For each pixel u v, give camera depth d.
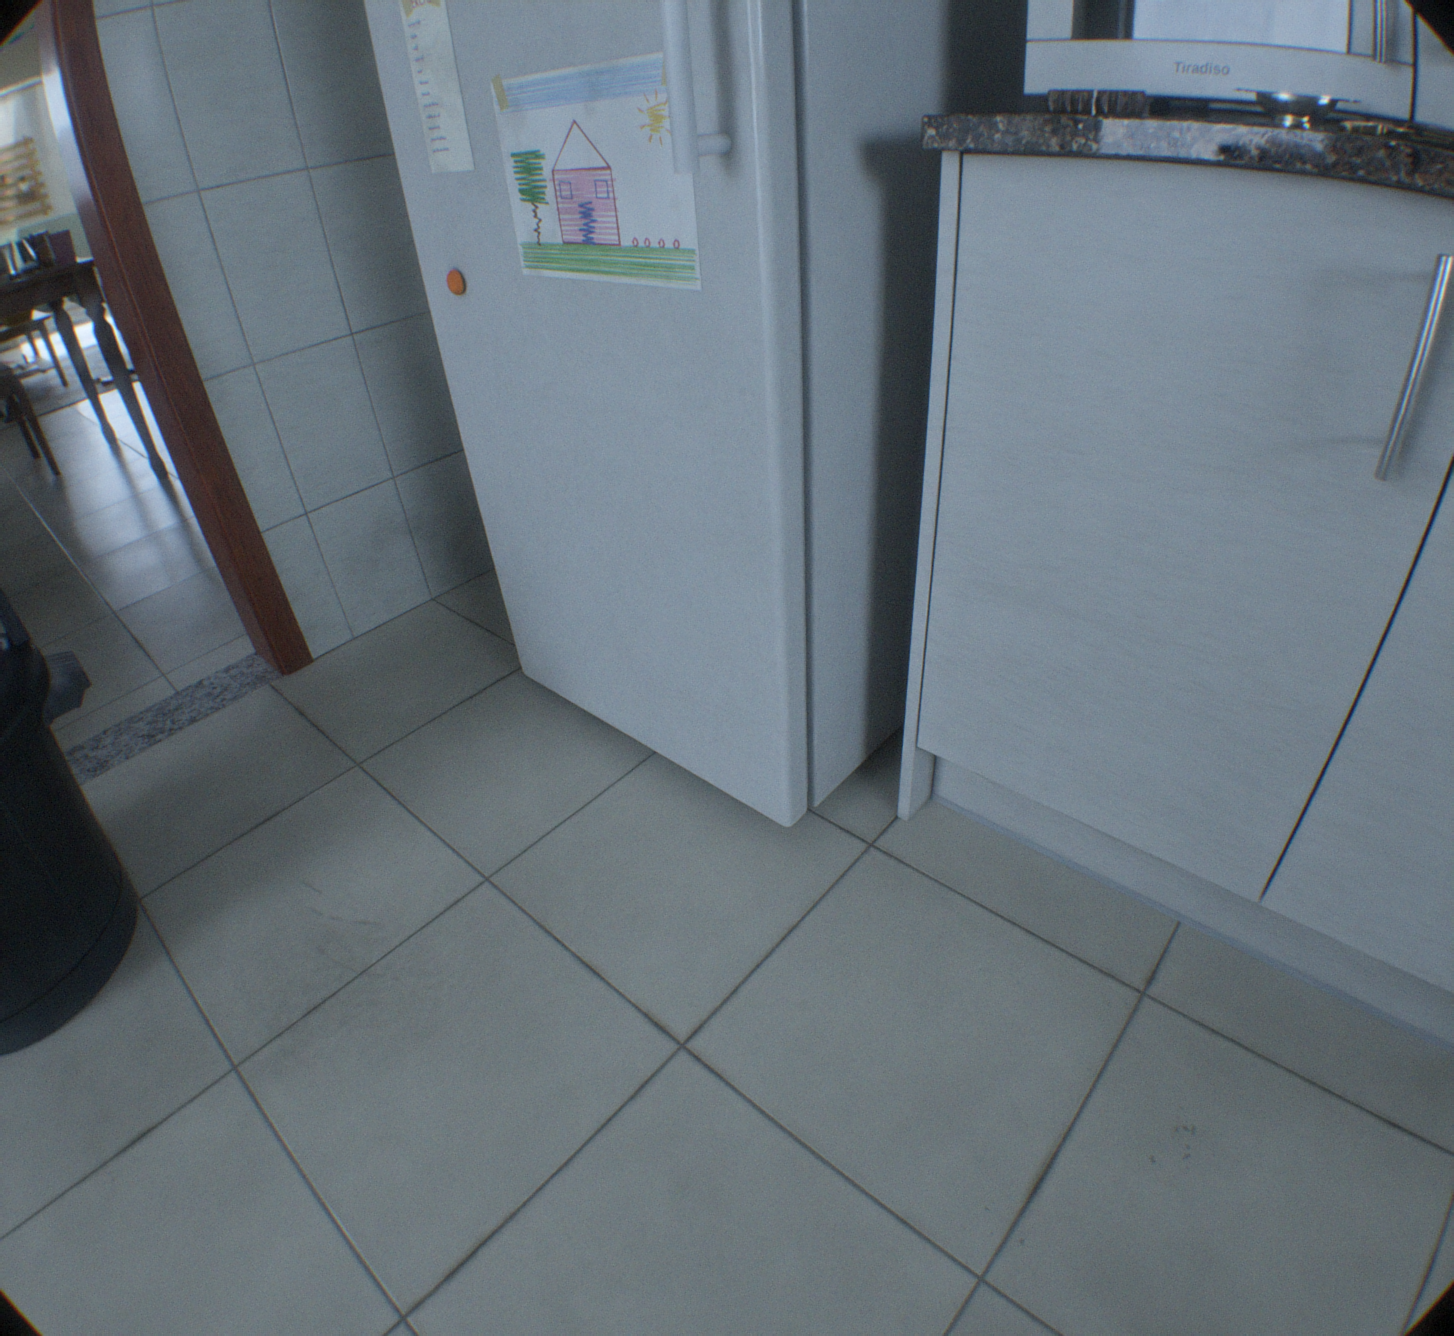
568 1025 0.982
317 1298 0.735
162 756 1.464
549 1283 0.748
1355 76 0.544
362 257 1.476
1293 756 0.762
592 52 0.730
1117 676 0.859
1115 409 0.728
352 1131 0.882
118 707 1.606
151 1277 0.741
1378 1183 0.731
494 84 0.833
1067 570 0.841
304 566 1.612
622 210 0.806
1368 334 0.561
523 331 1.014
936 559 0.948
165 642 1.807
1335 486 0.629
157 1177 0.834
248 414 1.427
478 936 1.099
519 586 1.355
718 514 0.933
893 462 1.014
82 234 7.524
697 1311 0.721
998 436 0.821
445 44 0.851
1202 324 0.642
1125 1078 0.871
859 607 1.081
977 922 1.060
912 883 1.120
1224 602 0.742
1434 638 0.625
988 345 0.781
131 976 1.064
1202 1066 0.870
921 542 0.950
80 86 1.021
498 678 1.591
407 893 1.167
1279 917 0.925
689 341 0.834
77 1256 0.749
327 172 1.369
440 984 1.040
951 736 1.067
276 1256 0.768
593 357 0.948
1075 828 1.082
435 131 0.938
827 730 1.137
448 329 1.128
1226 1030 0.901
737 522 0.918
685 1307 0.725
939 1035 0.937
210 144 1.211
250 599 1.549
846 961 1.029
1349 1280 0.660
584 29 0.722
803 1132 0.858
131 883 1.207
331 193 1.389
